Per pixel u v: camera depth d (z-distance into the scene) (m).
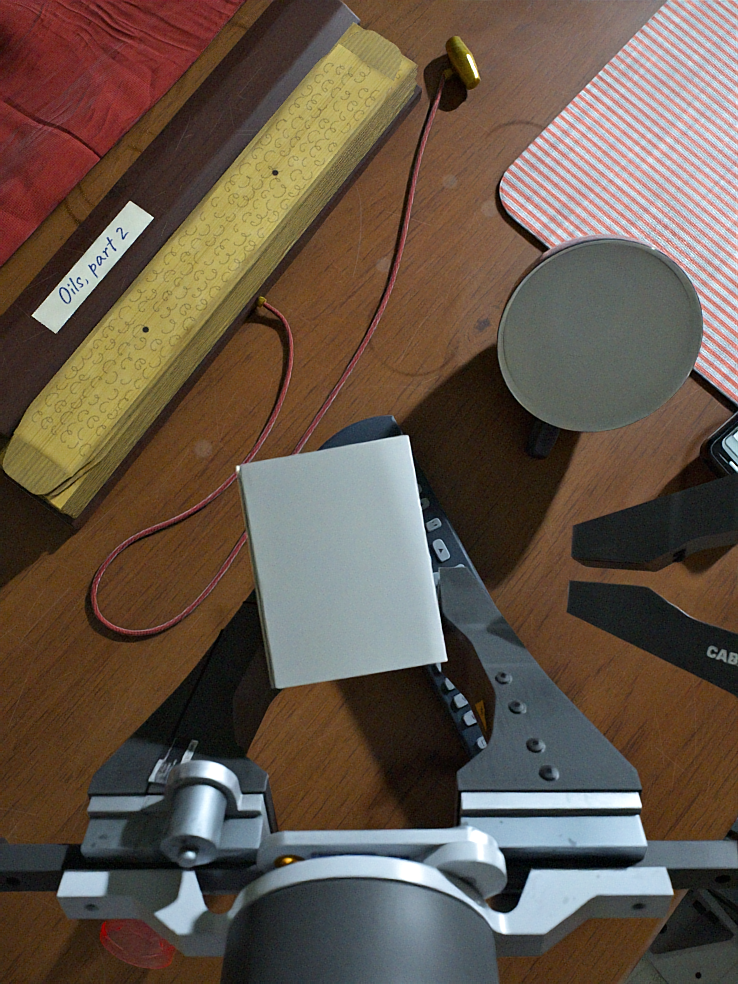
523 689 0.201
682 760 0.436
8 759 0.426
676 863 0.171
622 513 0.207
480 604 0.227
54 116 0.476
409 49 0.497
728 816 0.432
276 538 0.186
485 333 0.470
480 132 0.489
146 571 0.443
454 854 0.154
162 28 0.492
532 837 0.172
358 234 0.477
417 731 0.434
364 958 0.136
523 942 0.162
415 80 0.493
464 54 0.481
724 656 0.191
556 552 0.451
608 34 0.502
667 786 0.433
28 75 0.483
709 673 0.192
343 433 0.433
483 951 0.149
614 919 0.422
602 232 0.479
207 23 0.493
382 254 0.476
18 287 0.466
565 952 0.419
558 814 0.176
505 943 0.163
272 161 0.441
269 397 0.460
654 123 0.491
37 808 0.423
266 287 0.462
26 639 0.436
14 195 0.459
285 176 0.440
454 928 0.146
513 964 0.418
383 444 0.186
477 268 0.476
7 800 0.423
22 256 0.469
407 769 0.430
